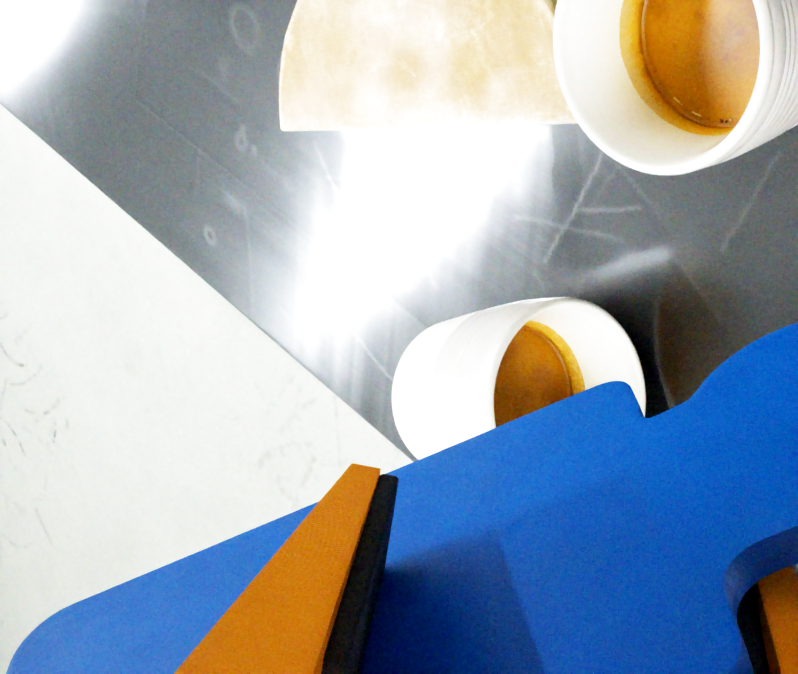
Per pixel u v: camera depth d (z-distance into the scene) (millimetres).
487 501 145
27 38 669
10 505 2944
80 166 664
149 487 2491
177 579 160
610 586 126
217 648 105
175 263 2240
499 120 422
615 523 133
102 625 160
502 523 141
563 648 122
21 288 2650
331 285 549
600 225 442
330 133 525
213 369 2240
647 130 360
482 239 482
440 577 139
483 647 127
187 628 151
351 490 134
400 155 501
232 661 103
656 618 120
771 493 127
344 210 531
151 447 2449
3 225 2636
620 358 441
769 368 142
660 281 430
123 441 2517
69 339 2564
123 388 2467
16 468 2875
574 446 146
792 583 129
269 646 106
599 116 358
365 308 537
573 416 151
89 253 2430
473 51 423
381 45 450
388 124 456
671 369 436
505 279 479
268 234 570
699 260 418
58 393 2652
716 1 352
